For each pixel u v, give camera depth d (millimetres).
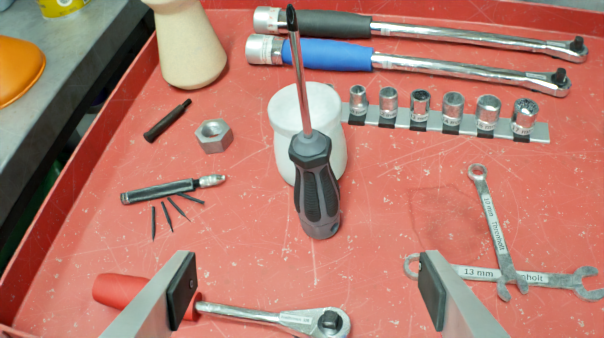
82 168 480
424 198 438
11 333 352
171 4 474
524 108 466
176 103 549
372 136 490
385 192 447
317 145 348
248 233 433
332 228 417
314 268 406
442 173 454
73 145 1078
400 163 466
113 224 453
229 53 597
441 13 596
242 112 529
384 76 544
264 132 507
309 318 363
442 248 406
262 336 373
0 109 510
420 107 472
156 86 572
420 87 528
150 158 500
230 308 373
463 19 595
